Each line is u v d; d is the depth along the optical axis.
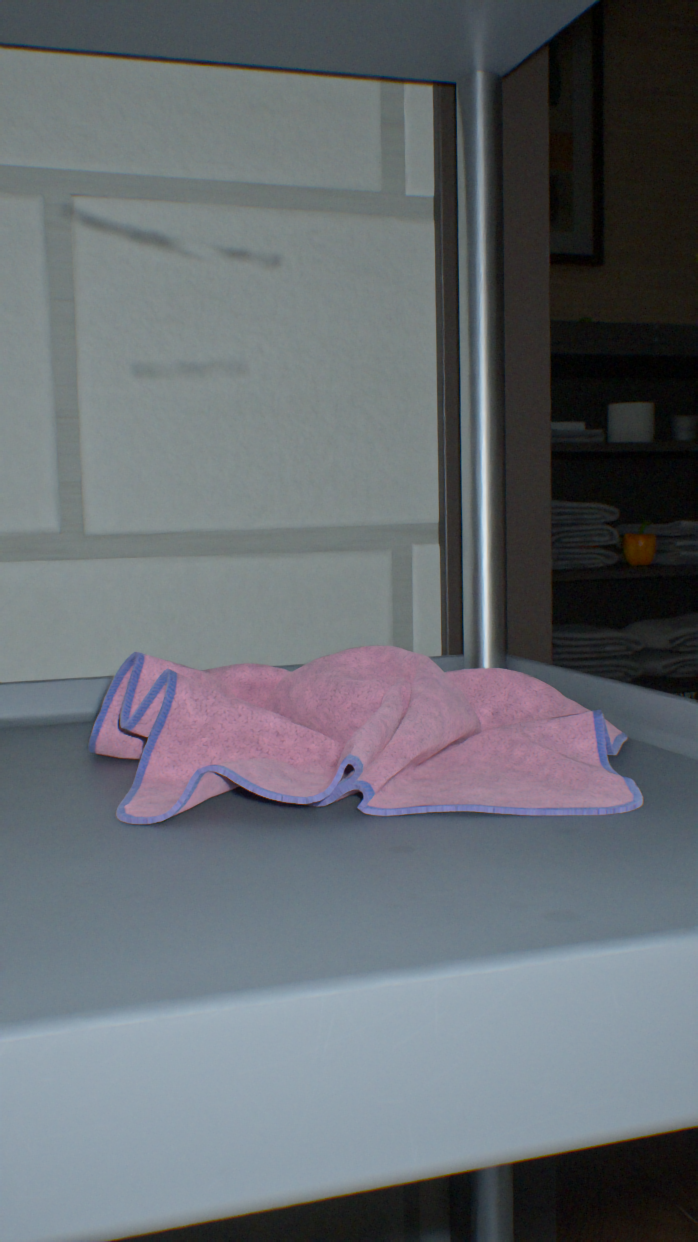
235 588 0.730
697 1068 0.247
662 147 3.492
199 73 0.699
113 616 0.708
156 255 0.699
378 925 0.321
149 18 0.585
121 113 0.687
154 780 0.485
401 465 0.759
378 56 0.641
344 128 0.730
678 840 0.395
